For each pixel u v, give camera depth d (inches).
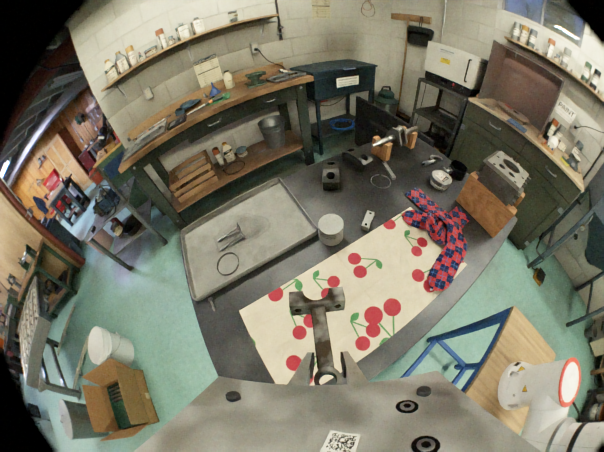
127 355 37.64
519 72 30.02
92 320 44.93
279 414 2.08
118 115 34.29
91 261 61.32
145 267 57.80
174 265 57.67
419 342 42.78
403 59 67.94
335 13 46.17
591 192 22.48
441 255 17.66
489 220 18.23
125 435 18.60
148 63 29.64
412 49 60.13
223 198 72.04
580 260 36.60
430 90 68.88
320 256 18.94
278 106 69.67
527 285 45.73
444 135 75.52
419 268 17.62
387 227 20.16
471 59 34.51
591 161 21.81
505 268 49.99
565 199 28.54
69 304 47.38
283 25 44.00
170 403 34.40
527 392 9.15
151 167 56.24
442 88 49.94
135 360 39.72
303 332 15.39
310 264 18.57
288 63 57.98
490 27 26.40
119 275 56.35
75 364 31.97
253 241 20.11
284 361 14.19
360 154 24.35
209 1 24.50
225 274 18.17
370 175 24.44
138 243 64.20
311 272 18.11
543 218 37.80
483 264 17.23
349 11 46.80
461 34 37.73
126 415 28.01
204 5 24.88
